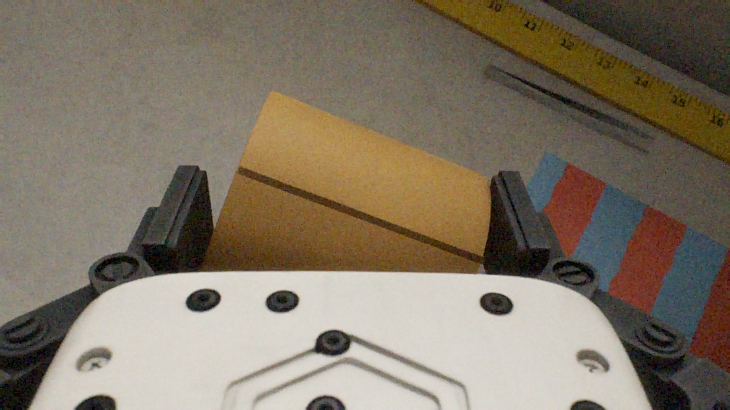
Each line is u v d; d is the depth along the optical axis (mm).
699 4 392
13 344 134
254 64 391
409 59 402
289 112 176
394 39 404
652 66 416
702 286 380
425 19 410
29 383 135
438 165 187
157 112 377
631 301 374
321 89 391
